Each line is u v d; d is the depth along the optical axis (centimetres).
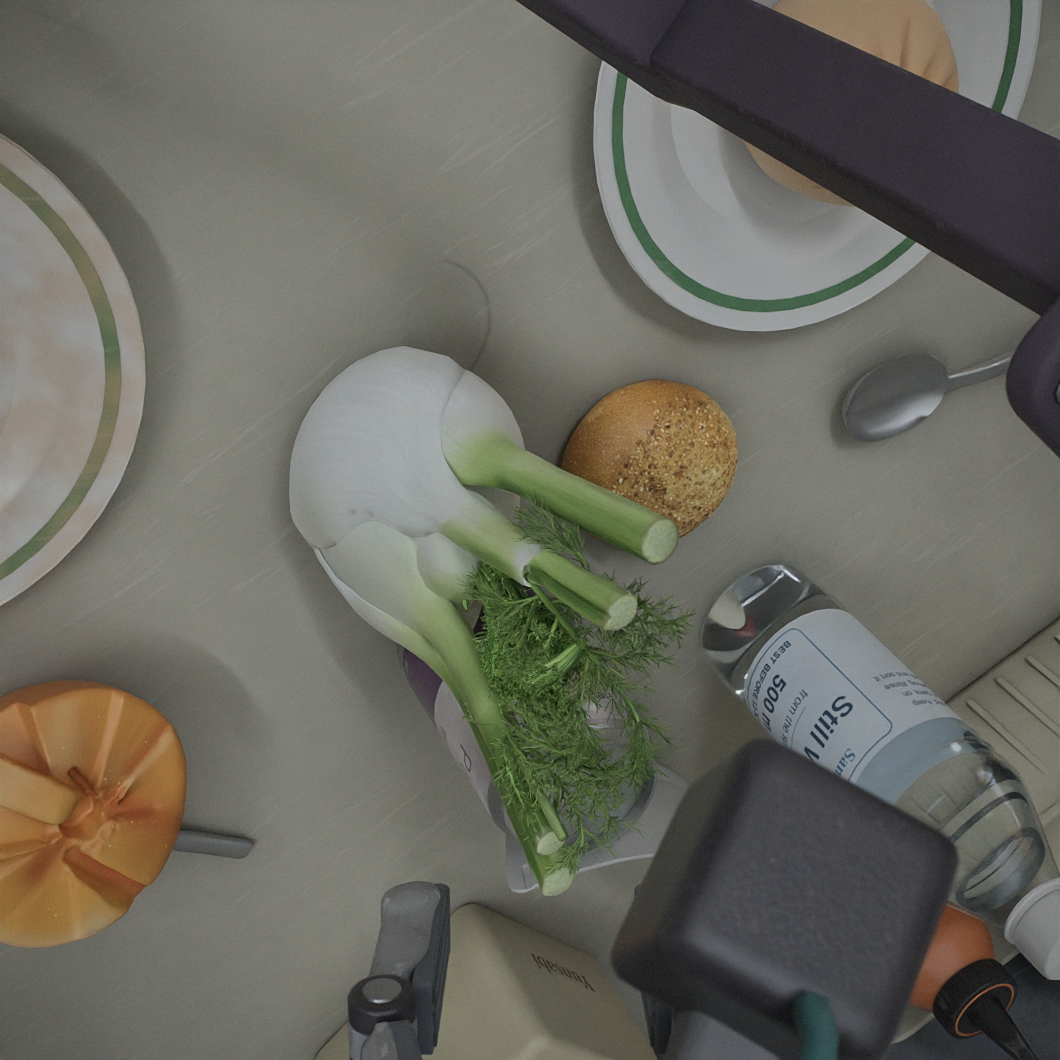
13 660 52.1
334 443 47.4
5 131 42.4
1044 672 76.9
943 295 62.6
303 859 63.9
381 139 47.6
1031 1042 77.5
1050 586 77.6
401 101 47.2
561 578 40.1
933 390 64.0
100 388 46.3
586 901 74.5
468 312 52.6
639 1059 70.0
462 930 69.1
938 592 73.6
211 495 52.0
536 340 54.6
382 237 49.5
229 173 46.0
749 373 60.1
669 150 51.8
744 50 31.4
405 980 25.5
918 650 75.5
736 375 59.9
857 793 13.7
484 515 44.1
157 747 51.6
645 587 64.2
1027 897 52.5
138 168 44.7
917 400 64.3
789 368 61.0
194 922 63.0
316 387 51.5
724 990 13.0
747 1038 14.2
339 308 50.3
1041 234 24.2
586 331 55.4
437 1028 26.1
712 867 13.2
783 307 56.8
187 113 44.4
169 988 64.5
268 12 43.9
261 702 58.1
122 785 51.1
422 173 48.9
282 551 54.7
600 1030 69.2
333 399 48.2
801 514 66.1
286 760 60.4
